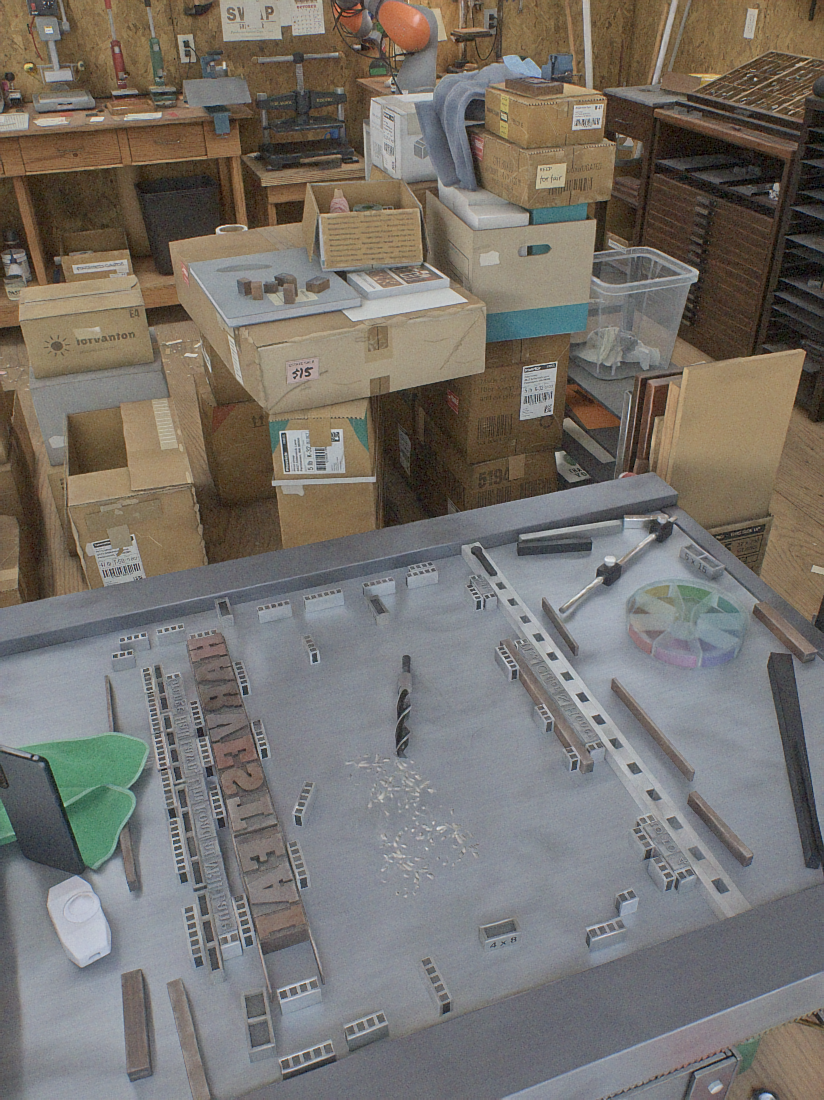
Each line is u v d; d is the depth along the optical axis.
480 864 0.876
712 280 3.849
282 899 0.822
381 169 2.738
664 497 1.371
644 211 4.226
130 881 0.849
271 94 4.574
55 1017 0.761
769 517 1.650
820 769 0.964
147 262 4.532
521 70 4.587
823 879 0.856
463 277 2.268
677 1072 0.823
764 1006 0.753
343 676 1.094
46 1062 0.731
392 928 0.822
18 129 3.699
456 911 0.835
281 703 1.058
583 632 1.152
